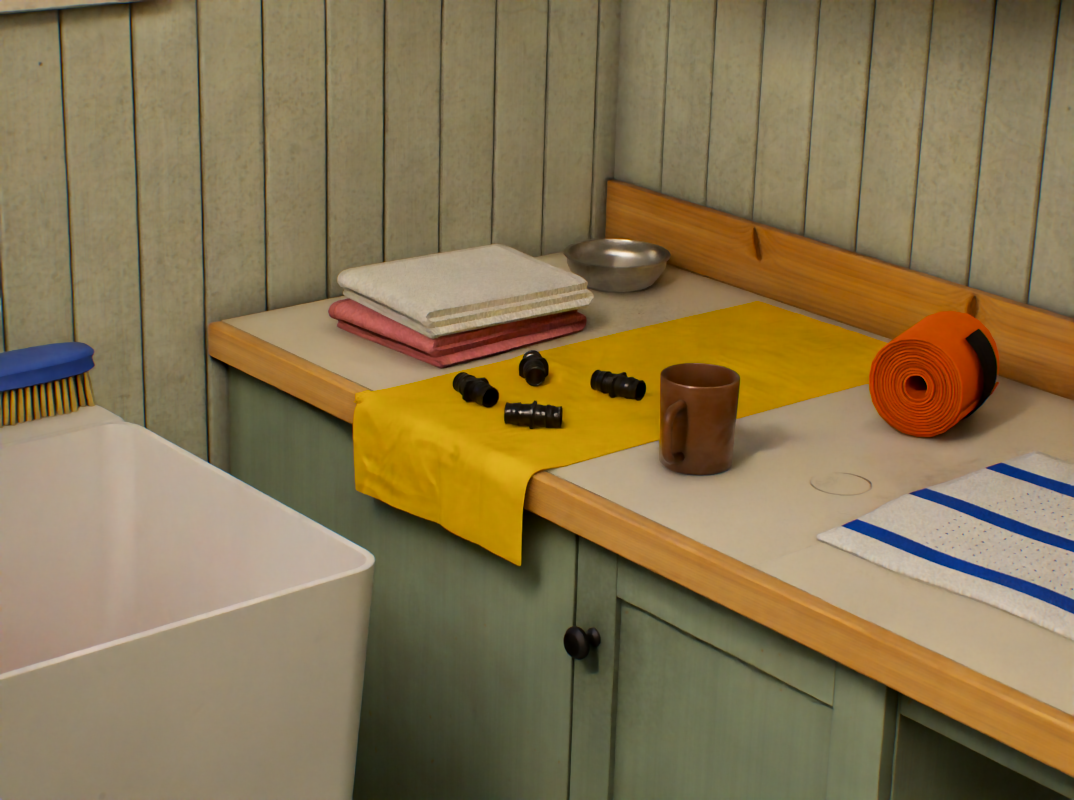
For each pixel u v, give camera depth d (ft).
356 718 6.988
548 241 9.928
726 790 7.103
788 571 6.697
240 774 6.726
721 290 9.472
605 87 9.896
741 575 6.676
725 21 9.342
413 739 8.424
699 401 7.317
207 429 9.022
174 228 8.633
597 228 10.103
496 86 9.494
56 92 8.145
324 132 8.969
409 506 7.910
